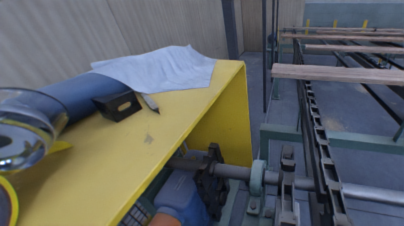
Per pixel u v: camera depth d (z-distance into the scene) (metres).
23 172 0.156
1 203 0.115
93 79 0.230
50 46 0.810
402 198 0.394
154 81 0.322
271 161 1.322
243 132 0.657
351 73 0.849
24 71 0.734
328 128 1.684
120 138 0.197
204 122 0.664
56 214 0.125
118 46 1.139
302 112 0.869
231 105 0.589
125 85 0.269
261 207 0.436
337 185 0.344
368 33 2.197
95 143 0.189
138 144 0.188
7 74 0.690
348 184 0.425
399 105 2.084
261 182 0.435
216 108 0.610
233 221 0.951
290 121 1.786
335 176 0.376
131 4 1.212
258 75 2.987
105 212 0.126
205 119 0.653
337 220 0.288
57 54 0.837
